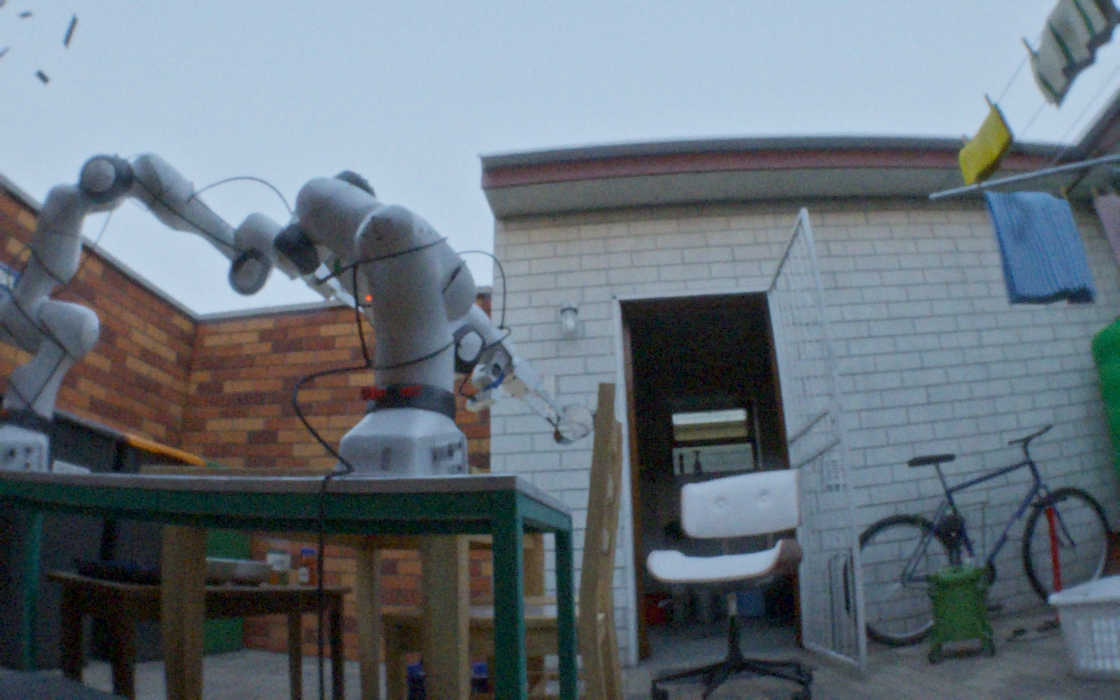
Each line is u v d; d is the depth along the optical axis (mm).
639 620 3230
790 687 2124
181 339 3711
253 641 3153
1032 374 3160
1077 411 3043
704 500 2566
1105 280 3279
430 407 783
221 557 2970
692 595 5161
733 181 3537
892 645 2558
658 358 6184
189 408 3688
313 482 629
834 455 3174
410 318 819
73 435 2015
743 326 5424
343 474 631
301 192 977
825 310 2510
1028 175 1711
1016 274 1828
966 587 2080
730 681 2388
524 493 633
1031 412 3089
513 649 545
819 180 3505
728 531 2474
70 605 1057
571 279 3678
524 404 3460
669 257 3658
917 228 3551
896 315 3386
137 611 1102
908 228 3558
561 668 848
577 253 3730
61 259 1013
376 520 981
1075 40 1097
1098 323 3195
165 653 1051
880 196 3644
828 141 3374
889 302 3423
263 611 1608
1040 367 3166
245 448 3553
